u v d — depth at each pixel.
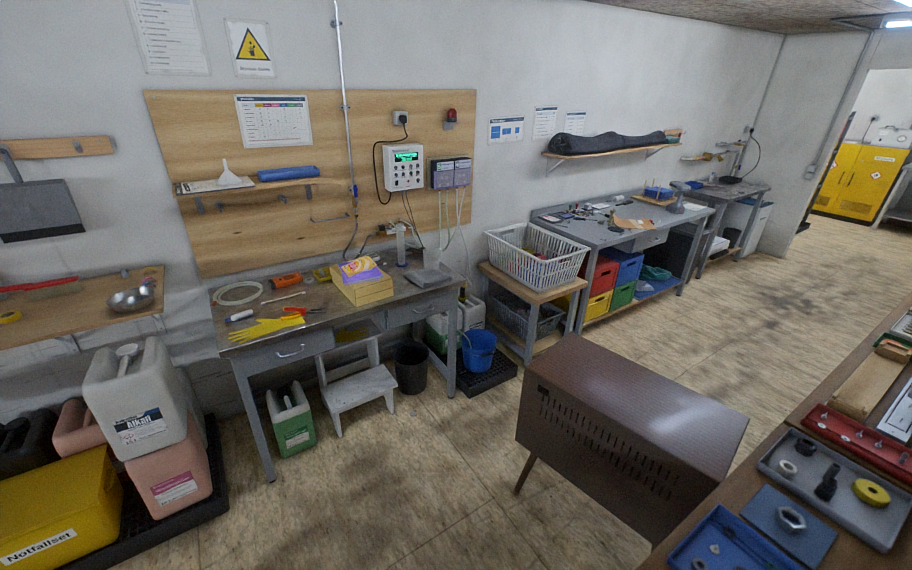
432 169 2.363
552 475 2.035
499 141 2.616
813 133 4.106
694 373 2.765
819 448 1.194
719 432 1.298
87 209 1.606
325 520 1.810
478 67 2.318
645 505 1.354
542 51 2.521
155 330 1.925
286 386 2.149
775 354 2.974
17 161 1.444
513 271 2.705
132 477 1.549
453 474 2.031
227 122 1.734
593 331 3.204
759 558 0.921
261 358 1.668
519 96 2.562
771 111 4.355
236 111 1.737
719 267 4.350
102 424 1.416
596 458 1.451
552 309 2.934
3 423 1.738
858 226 5.687
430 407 2.439
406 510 1.858
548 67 2.598
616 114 3.153
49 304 1.502
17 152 1.422
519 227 3.056
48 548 1.468
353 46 1.906
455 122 2.271
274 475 1.960
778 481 1.096
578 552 1.706
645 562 0.913
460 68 2.258
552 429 1.574
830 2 2.453
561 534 1.773
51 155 1.473
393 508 1.866
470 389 2.471
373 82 2.024
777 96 4.282
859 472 1.126
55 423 1.750
